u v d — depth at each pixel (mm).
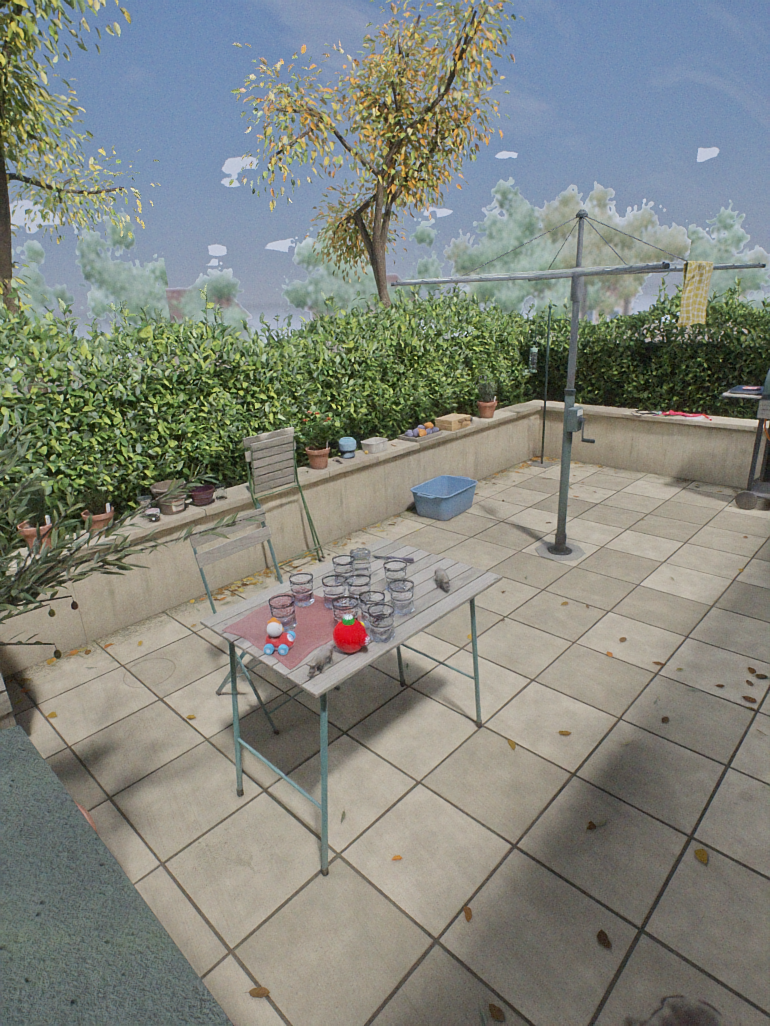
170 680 2875
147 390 3637
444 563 2295
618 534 4296
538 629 3154
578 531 4381
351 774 2256
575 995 1517
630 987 1529
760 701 2536
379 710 2597
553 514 4732
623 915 1704
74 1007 497
